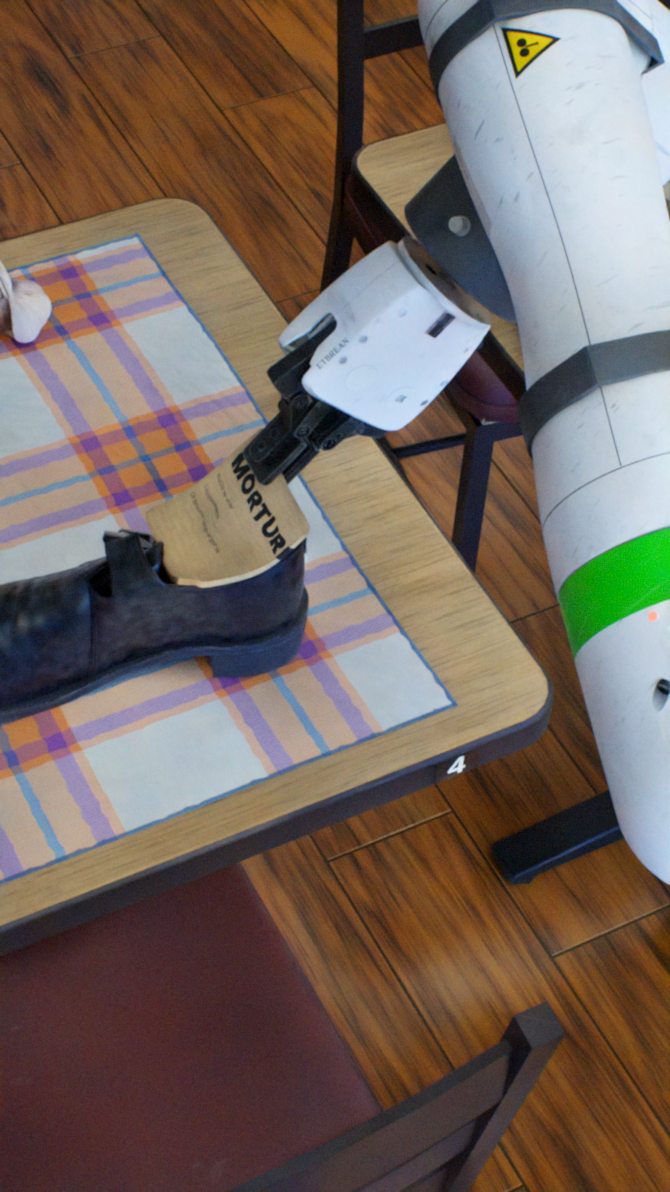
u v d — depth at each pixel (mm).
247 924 1627
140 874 1344
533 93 1087
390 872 2246
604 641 1004
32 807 1371
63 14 3234
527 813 2307
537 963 2183
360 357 1304
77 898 1329
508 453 2668
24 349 1653
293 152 3043
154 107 3094
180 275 1722
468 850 2270
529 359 1078
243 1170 1494
